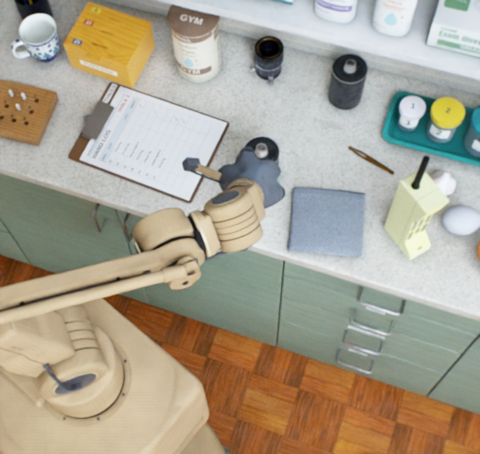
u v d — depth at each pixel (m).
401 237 1.687
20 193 2.075
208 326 2.626
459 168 1.793
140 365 1.500
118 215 1.964
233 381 2.546
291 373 2.541
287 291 2.009
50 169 1.876
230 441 2.470
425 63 1.480
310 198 1.767
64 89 1.966
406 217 1.612
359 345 2.180
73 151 1.888
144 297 2.514
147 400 1.473
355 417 2.470
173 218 1.127
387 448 2.425
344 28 1.511
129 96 1.935
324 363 2.546
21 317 0.967
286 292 2.018
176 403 1.464
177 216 1.132
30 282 1.032
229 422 2.494
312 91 1.907
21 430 1.469
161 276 1.042
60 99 1.954
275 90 1.916
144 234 1.125
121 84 1.958
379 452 2.422
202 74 1.910
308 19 1.527
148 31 1.916
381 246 1.732
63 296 0.991
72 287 1.050
